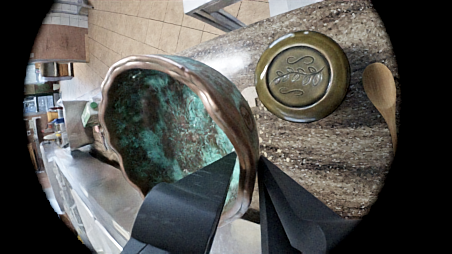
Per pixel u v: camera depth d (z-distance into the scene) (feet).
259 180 0.321
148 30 6.397
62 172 2.146
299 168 0.936
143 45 6.698
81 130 2.981
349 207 0.778
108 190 1.402
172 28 5.557
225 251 0.701
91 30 10.508
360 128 0.736
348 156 0.777
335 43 0.569
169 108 0.455
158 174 0.510
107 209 1.105
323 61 0.587
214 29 4.557
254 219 1.153
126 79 0.380
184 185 0.193
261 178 0.311
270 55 0.702
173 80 0.414
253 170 0.255
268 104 0.739
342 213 0.801
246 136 0.253
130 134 0.498
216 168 0.253
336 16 0.742
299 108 0.657
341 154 0.798
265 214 0.253
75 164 2.212
